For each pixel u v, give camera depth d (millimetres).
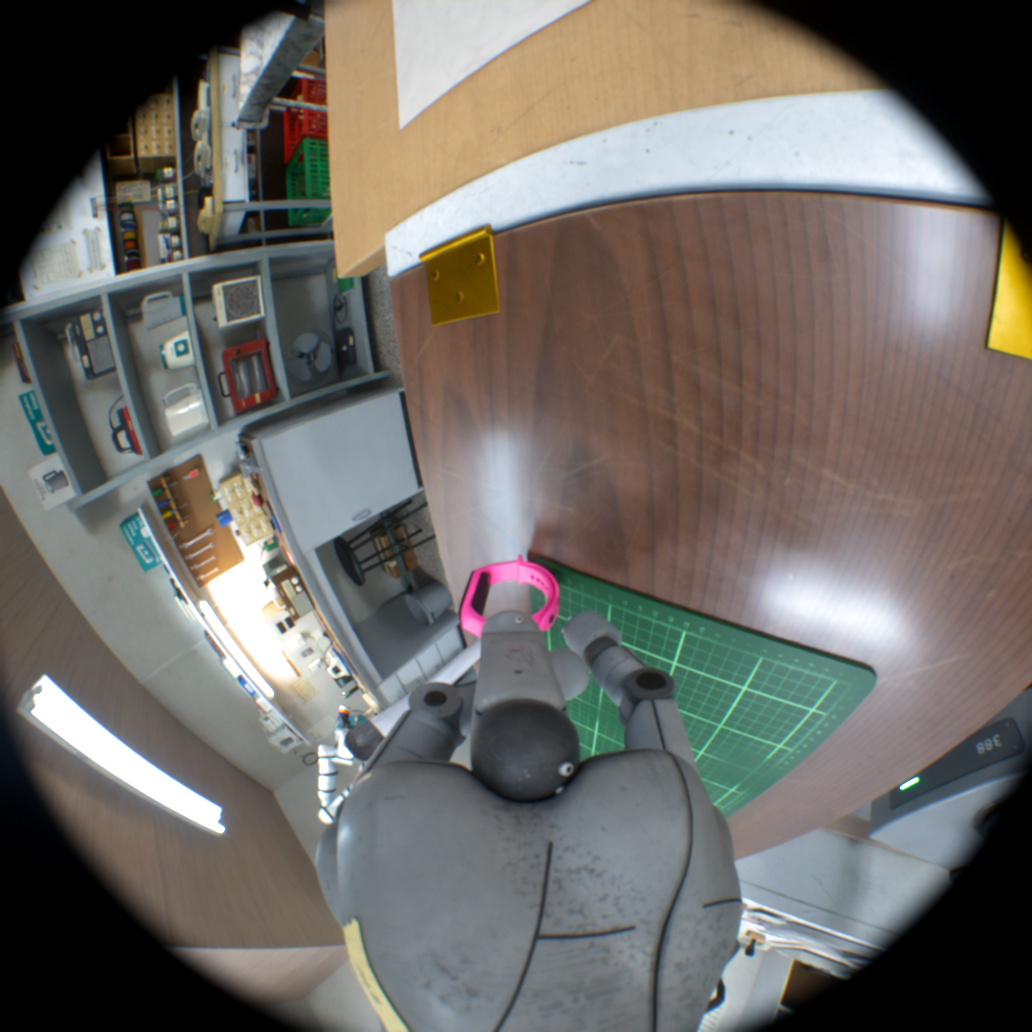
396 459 1754
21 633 400
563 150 101
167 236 754
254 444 1129
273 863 1055
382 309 1596
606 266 125
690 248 100
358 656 1820
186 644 1387
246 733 1734
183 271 747
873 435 85
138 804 545
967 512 63
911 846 136
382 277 1484
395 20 87
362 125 164
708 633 172
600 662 147
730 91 58
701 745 212
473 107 118
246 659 1751
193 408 1036
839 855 269
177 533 1293
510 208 133
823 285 75
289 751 2047
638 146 84
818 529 115
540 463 201
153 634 1201
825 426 98
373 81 131
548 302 151
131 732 783
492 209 138
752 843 230
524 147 123
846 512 103
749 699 168
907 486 80
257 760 1796
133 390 803
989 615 60
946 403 59
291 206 884
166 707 1237
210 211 658
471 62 96
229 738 1613
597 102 89
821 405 96
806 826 170
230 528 1592
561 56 78
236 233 915
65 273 413
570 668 139
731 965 713
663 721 102
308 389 1811
